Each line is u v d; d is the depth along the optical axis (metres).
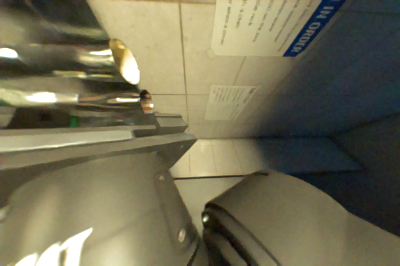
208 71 0.381
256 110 0.612
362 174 0.860
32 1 0.209
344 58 0.359
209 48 0.315
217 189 0.724
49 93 0.233
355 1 0.241
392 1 0.244
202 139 0.984
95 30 0.258
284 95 0.509
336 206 0.055
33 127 0.055
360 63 0.378
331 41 0.312
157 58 0.334
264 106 0.581
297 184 0.064
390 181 0.739
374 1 0.243
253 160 0.859
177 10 0.242
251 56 0.340
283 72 0.397
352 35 0.300
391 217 0.739
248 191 0.062
